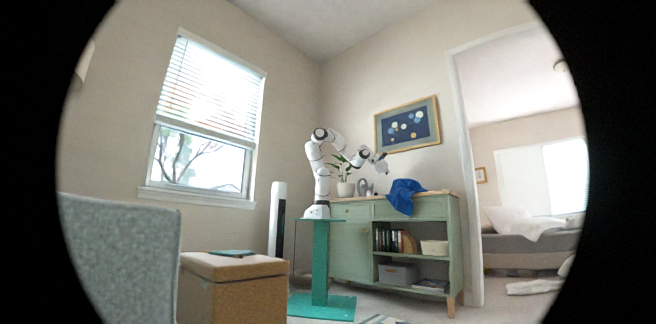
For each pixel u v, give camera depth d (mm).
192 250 1670
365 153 1856
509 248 2283
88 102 1273
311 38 2706
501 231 2561
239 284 865
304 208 2579
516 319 1139
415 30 2231
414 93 2128
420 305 1573
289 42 2774
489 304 1478
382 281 1686
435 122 1919
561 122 3808
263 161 2264
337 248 1978
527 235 2193
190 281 957
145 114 1550
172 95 1747
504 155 4526
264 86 2401
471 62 2943
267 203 2230
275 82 2522
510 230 2456
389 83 2339
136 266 499
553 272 1948
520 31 1551
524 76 3077
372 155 1901
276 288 984
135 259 501
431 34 2102
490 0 1739
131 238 503
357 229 1879
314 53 2961
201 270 885
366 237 1809
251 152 2286
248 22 2347
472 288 1510
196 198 1738
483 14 1777
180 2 1807
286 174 2456
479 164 4808
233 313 826
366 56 2620
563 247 1906
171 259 571
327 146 2776
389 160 2180
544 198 3897
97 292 420
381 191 2176
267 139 2337
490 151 4696
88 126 1268
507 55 2716
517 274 2221
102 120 1337
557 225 2279
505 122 4570
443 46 2000
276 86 2525
